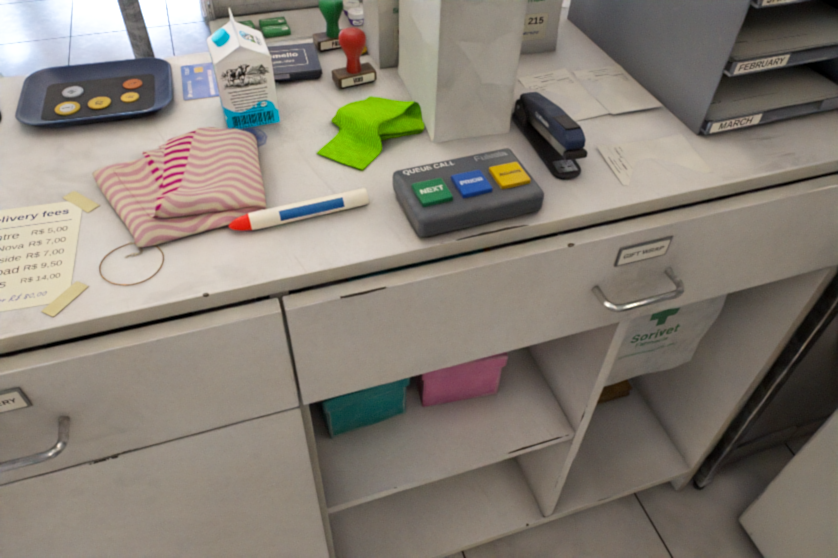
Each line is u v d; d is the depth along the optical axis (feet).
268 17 8.658
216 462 2.398
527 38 2.888
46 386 1.847
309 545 3.168
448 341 2.339
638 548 4.434
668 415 4.613
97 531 2.463
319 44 2.859
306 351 2.116
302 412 2.472
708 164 2.403
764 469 4.870
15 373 1.775
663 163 2.399
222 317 1.917
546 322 2.461
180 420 2.154
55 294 1.867
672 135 2.527
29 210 2.111
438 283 2.092
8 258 1.959
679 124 2.583
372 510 4.224
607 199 2.244
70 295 1.864
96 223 2.082
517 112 2.530
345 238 2.069
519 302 2.312
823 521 3.754
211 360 1.997
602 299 2.353
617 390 4.792
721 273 2.629
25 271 1.925
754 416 3.999
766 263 2.691
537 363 3.766
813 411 4.780
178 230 2.016
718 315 3.876
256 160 2.250
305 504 2.857
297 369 2.168
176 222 2.031
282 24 8.418
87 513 2.357
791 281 3.292
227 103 2.372
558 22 2.884
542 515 4.235
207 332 1.906
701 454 4.338
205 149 2.258
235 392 2.145
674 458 4.547
